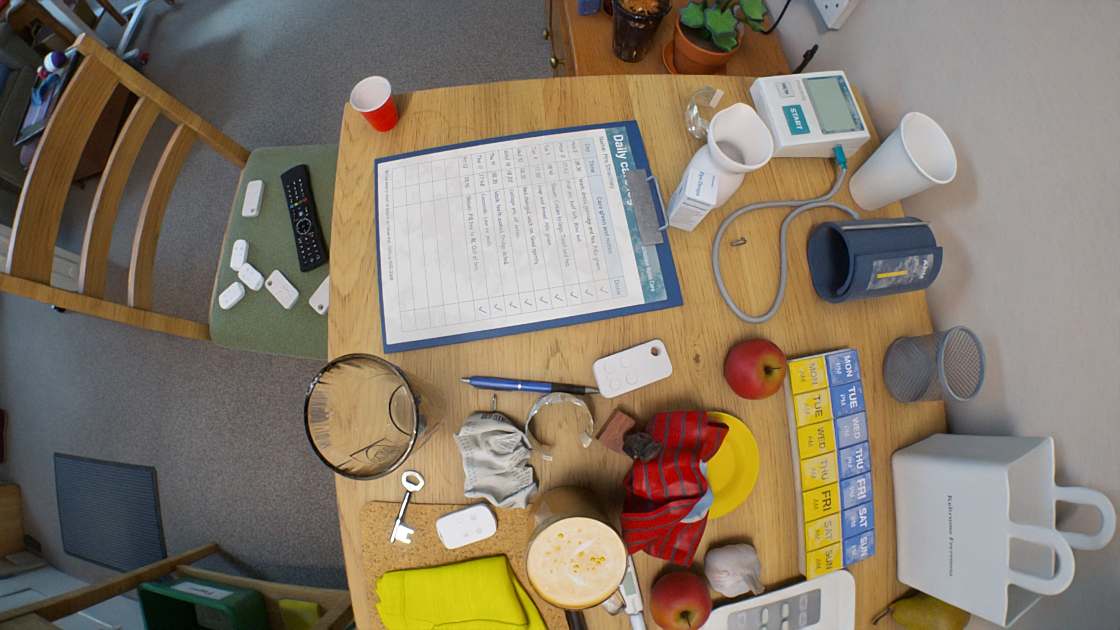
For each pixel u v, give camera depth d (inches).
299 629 29.76
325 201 30.05
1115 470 7.52
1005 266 13.81
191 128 25.61
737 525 15.53
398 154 19.10
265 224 29.45
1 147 34.53
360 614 14.01
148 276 23.18
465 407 16.52
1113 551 6.62
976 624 12.40
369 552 14.68
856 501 14.79
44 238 15.11
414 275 17.61
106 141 45.43
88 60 16.01
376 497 15.42
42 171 14.69
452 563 14.76
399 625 13.46
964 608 10.27
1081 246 9.82
